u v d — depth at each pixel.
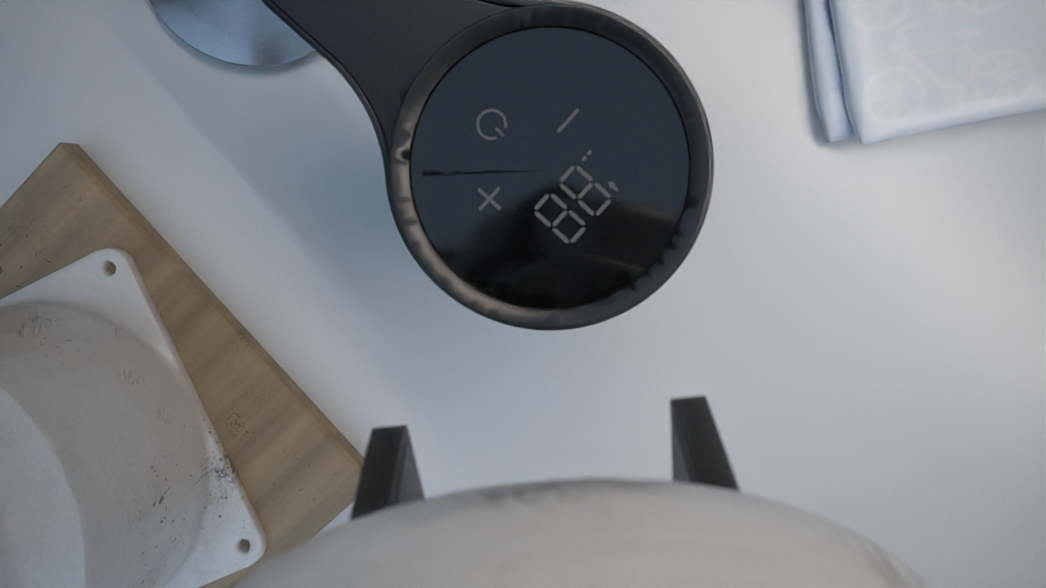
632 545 0.053
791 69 0.261
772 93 0.262
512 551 0.053
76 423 0.222
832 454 0.271
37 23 0.289
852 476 0.271
